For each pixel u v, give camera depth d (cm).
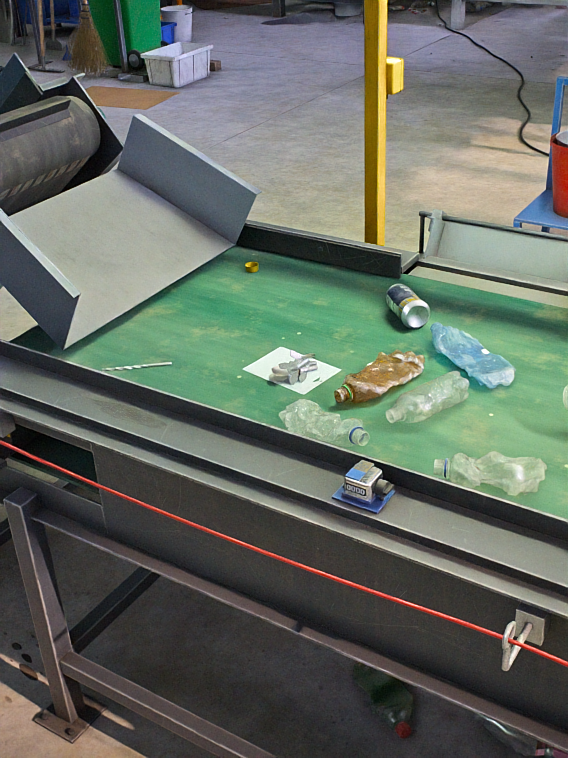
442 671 149.6
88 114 233.9
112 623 247.6
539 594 129.8
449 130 611.3
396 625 150.5
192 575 172.8
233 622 246.1
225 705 223.2
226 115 664.5
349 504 145.5
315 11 997.2
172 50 766.2
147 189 236.2
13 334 391.2
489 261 226.2
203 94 717.8
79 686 218.4
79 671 206.7
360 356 190.9
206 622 246.5
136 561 176.7
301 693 225.3
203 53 752.3
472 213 485.4
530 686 140.7
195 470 157.8
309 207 502.7
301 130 625.4
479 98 674.8
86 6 761.4
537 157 557.5
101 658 237.4
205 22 970.4
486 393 176.9
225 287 221.6
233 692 226.4
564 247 218.0
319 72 762.8
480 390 177.9
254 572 164.1
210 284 223.3
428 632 147.3
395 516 142.6
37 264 186.2
